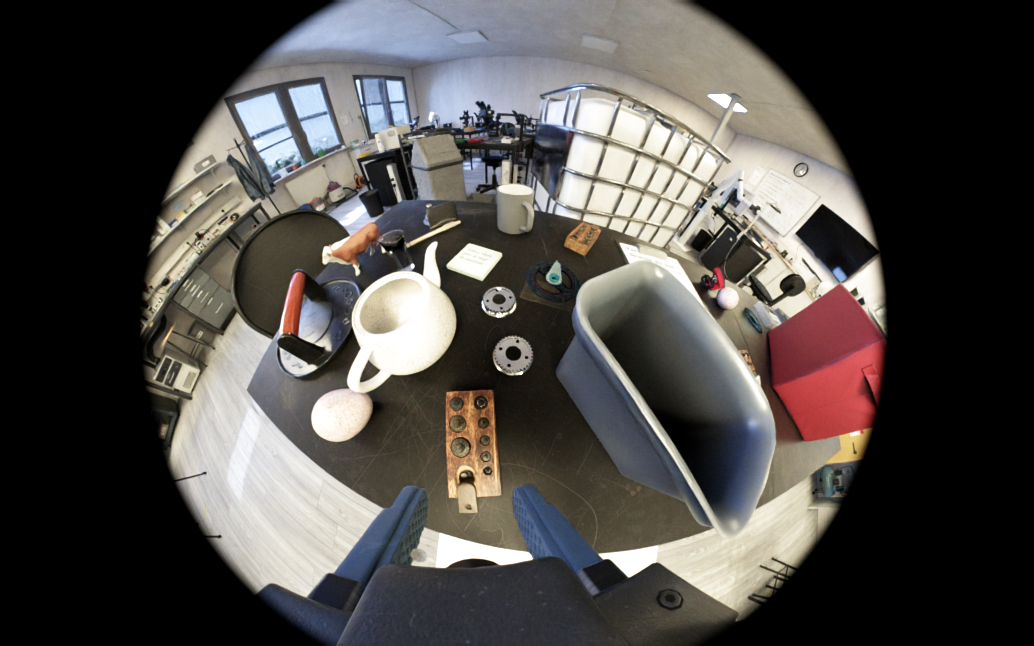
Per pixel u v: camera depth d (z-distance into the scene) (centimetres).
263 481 38.9
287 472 48.6
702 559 34.4
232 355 71.4
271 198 119.3
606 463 17.1
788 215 105.0
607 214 95.8
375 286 18.4
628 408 9.4
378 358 15.9
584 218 101.5
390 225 39.3
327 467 13.5
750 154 140.2
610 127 53.3
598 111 49.9
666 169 69.0
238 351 75.1
